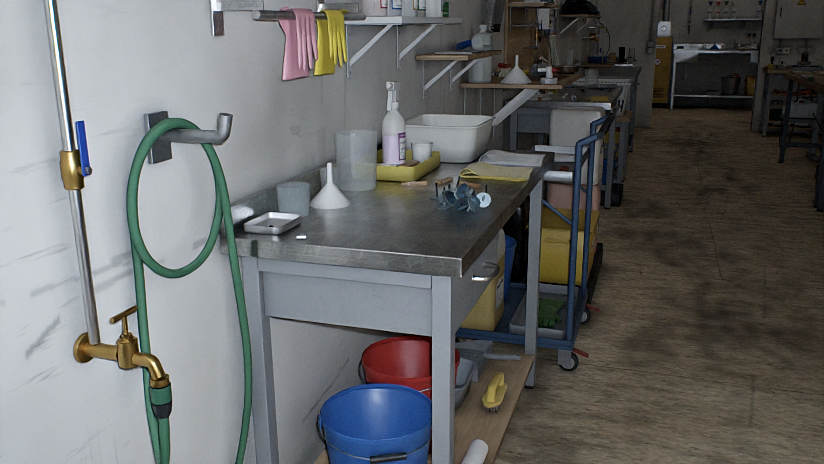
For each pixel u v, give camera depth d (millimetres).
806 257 4272
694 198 5732
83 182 1145
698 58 11412
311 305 1605
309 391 2087
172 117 1403
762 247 4470
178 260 1457
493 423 2260
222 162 1578
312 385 2103
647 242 4596
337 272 1542
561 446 2389
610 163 5331
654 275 3995
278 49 1769
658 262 4211
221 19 1523
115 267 1285
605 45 9454
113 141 1256
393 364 2255
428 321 1524
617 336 3223
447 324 1492
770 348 3087
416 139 2388
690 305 3566
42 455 1158
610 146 5301
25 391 1116
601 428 2492
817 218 5115
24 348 1108
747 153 7670
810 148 7333
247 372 1642
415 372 2270
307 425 2092
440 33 3027
